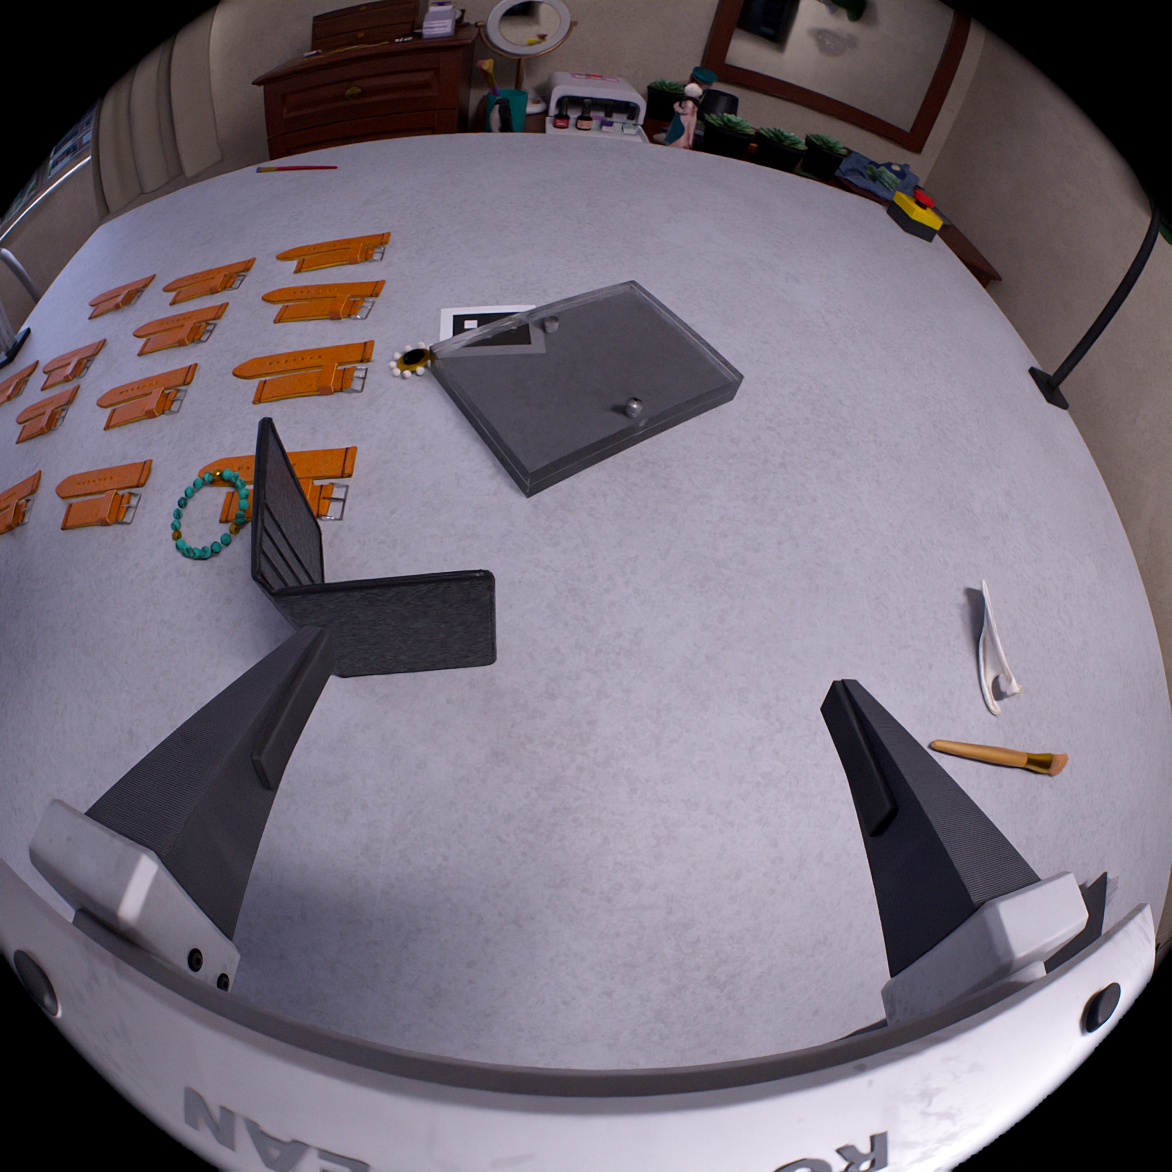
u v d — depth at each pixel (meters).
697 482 0.357
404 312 0.395
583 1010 0.218
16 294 0.841
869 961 0.238
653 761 0.279
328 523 0.310
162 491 0.302
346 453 0.327
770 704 0.300
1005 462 0.437
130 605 0.266
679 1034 0.215
